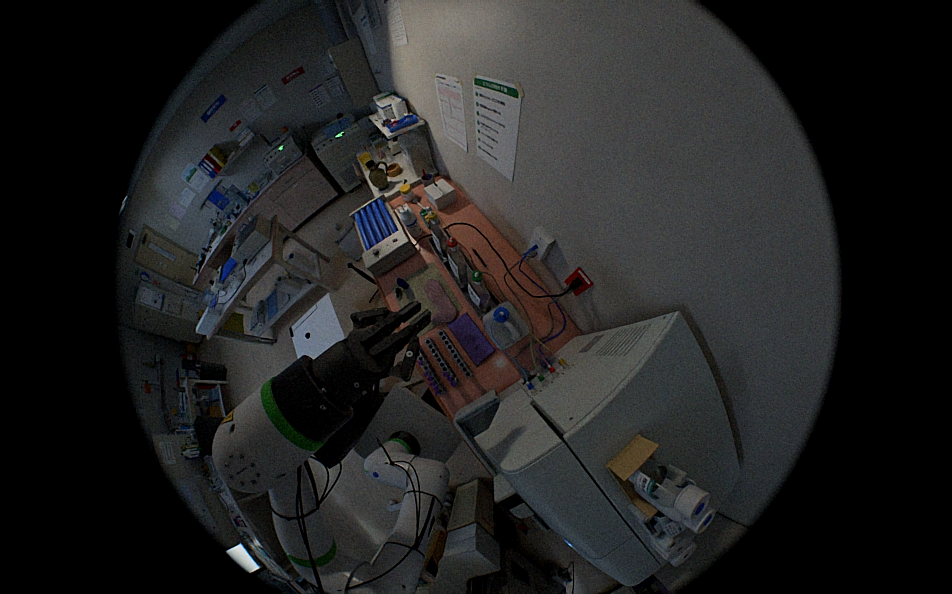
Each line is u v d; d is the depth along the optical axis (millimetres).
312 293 1737
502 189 634
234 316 1182
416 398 747
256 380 1395
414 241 890
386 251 755
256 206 1362
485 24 182
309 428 122
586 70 159
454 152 755
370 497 1025
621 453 164
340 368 170
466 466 1162
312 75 953
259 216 891
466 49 273
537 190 481
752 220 87
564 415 239
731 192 101
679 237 210
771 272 77
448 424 688
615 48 99
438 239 696
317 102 1284
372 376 196
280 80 738
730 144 70
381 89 956
